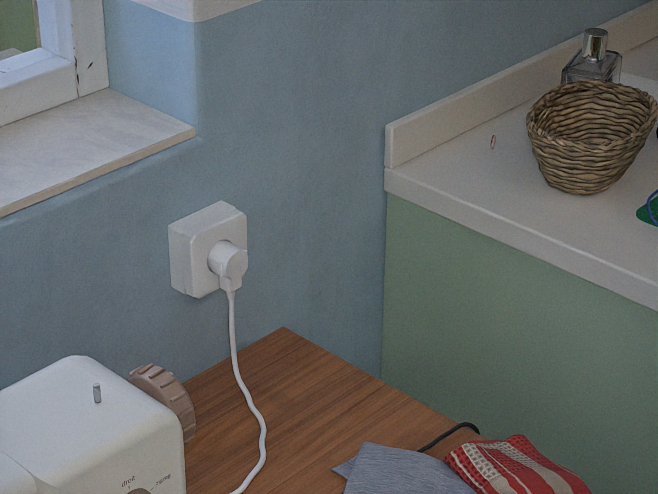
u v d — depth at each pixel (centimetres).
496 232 164.4
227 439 149.6
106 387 110.3
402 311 183.5
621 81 198.4
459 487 140.1
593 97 177.1
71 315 142.6
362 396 156.7
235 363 156.1
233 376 159.7
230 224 149.8
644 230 160.6
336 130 164.6
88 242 140.6
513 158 176.5
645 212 163.8
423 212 173.5
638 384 158.9
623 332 157.5
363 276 180.2
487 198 167.0
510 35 185.4
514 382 173.4
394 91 170.4
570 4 194.1
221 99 147.6
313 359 162.9
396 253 180.0
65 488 101.7
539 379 170.0
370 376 160.1
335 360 162.8
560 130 175.6
